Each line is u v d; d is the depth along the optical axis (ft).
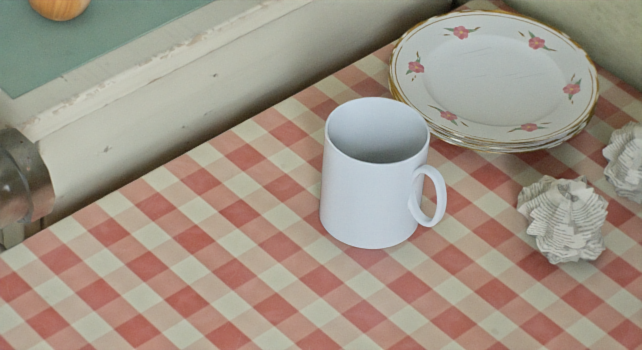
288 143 4.999
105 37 4.850
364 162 4.500
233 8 4.988
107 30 4.874
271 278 4.601
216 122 5.221
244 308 4.516
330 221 4.703
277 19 5.152
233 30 4.969
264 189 4.852
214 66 5.066
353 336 4.465
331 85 5.202
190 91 5.052
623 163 4.786
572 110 5.041
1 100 4.640
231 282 4.582
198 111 5.131
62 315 4.462
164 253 4.647
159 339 4.421
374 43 5.575
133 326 4.448
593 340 4.492
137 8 4.955
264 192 4.843
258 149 4.973
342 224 4.671
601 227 4.807
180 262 4.626
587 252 4.663
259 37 5.139
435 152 5.003
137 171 5.084
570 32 5.428
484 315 4.541
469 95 5.114
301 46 5.310
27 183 4.222
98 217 4.735
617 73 5.346
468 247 4.724
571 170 4.976
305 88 5.446
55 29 4.866
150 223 4.728
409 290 4.595
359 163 4.502
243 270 4.617
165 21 4.917
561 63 5.211
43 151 4.743
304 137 5.022
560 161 5.002
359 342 4.450
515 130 4.968
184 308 4.505
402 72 5.123
